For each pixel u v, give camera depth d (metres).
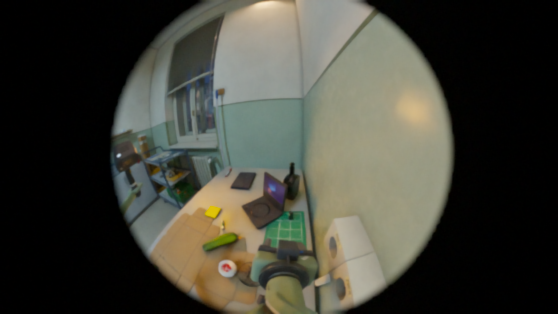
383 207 0.084
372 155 0.119
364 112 0.132
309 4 0.183
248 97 0.942
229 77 0.878
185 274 0.109
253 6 0.488
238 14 0.543
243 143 1.099
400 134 0.068
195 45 0.718
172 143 1.293
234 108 0.986
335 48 0.169
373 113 0.111
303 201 0.586
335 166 0.260
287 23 0.619
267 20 0.607
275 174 0.892
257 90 0.915
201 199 0.550
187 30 0.532
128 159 0.082
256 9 0.519
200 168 1.283
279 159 1.123
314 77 0.433
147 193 0.837
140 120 0.841
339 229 0.119
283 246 0.122
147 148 1.045
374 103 0.105
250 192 0.668
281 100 0.933
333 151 0.276
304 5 0.249
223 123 1.044
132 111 0.584
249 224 0.433
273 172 0.925
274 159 1.128
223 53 0.775
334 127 0.265
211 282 0.131
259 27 0.651
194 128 1.291
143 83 0.636
